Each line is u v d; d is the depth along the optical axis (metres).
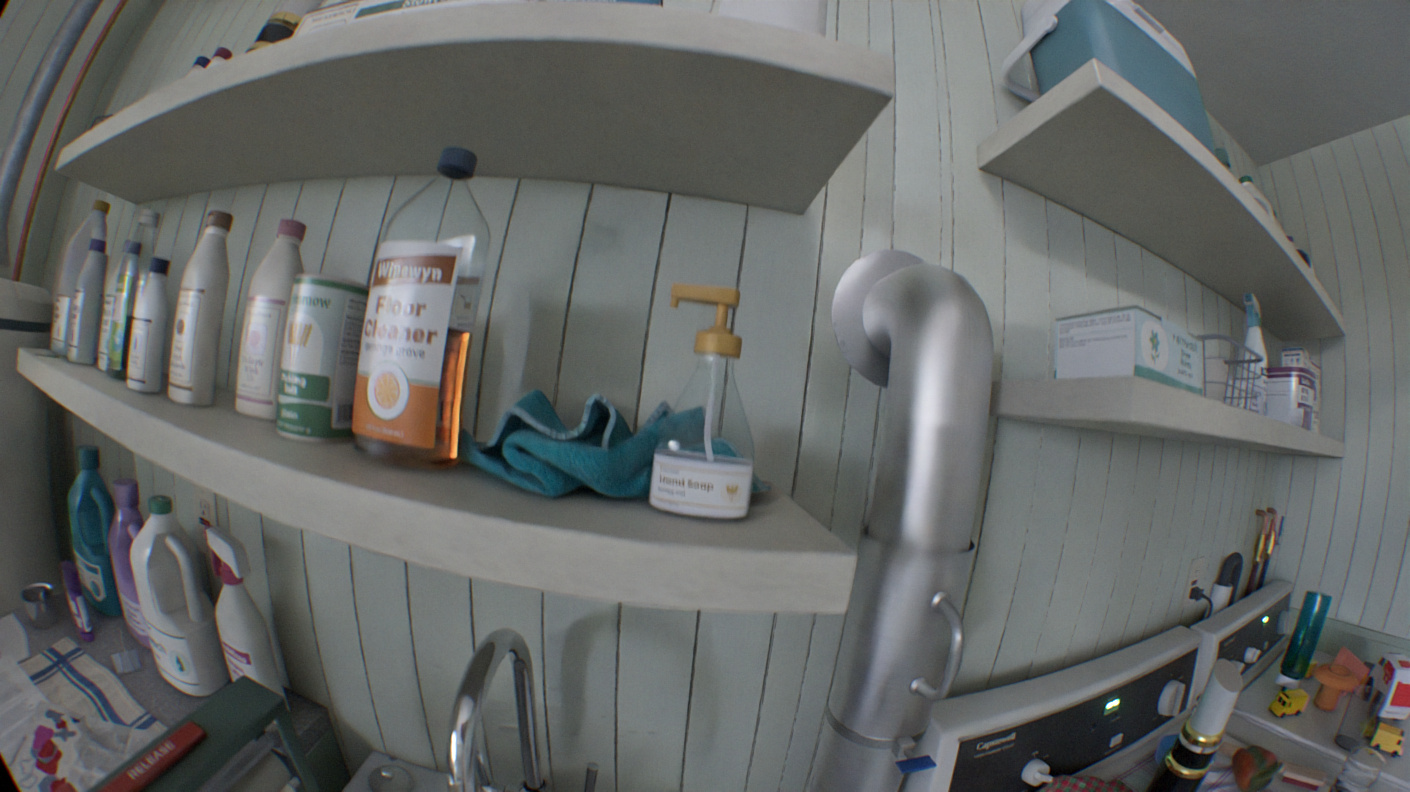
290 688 0.363
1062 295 0.570
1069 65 0.402
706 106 0.309
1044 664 0.562
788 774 0.489
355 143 0.329
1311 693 0.315
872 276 0.508
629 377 0.469
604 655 0.456
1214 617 0.568
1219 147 0.727
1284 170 0.689
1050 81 0.442
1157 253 0.612
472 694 0.245
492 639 0.305
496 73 0.260
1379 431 0.411
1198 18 0.477
